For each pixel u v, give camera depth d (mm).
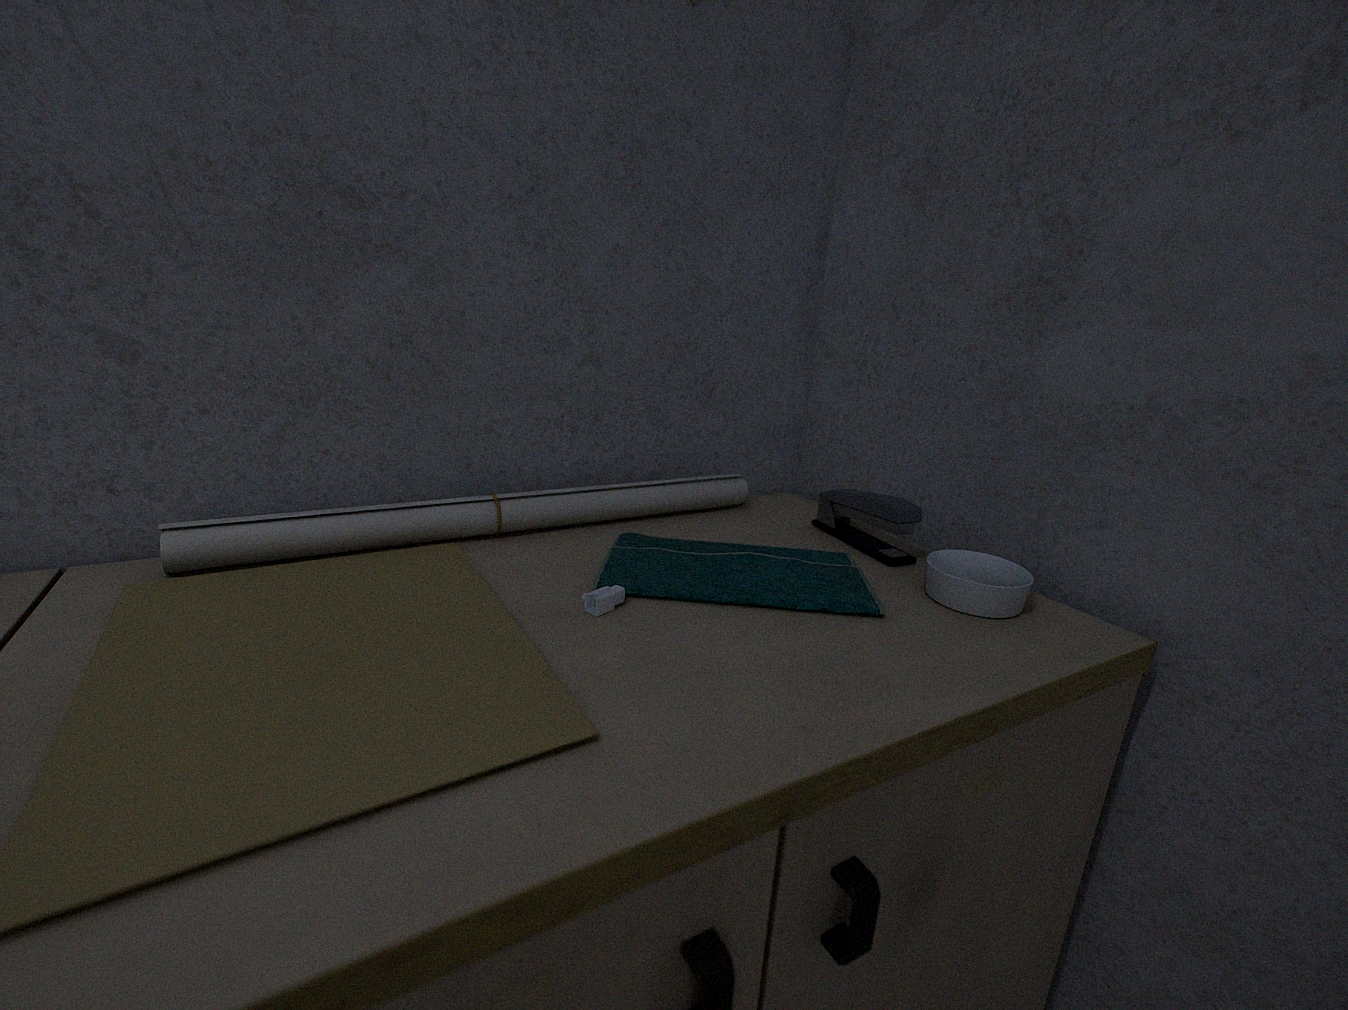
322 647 411
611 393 715
